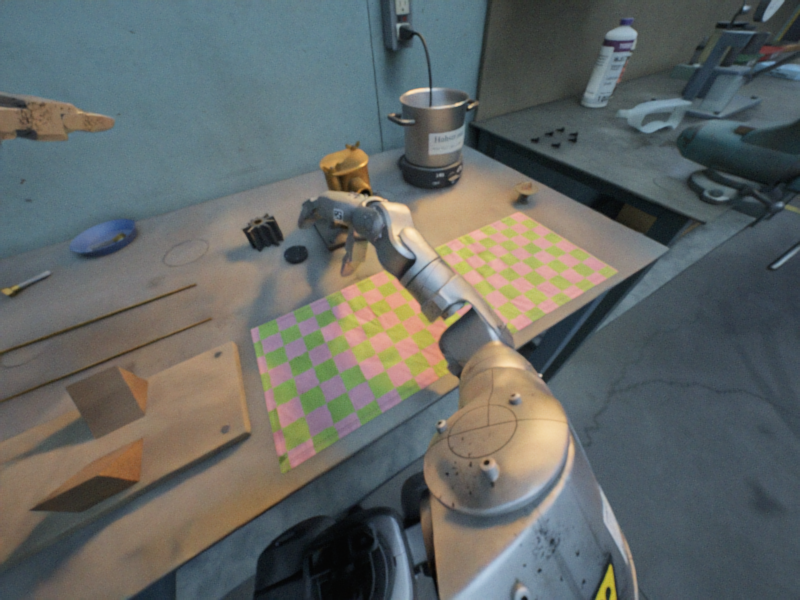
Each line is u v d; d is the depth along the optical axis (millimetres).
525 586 83
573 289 446
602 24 952
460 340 281
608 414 1134
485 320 276
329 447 308
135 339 419
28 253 580
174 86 546
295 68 623
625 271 469
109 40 473
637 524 905
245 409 333
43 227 578
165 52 513
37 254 576
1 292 503
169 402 336
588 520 96
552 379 1242
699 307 1469
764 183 525
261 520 817
